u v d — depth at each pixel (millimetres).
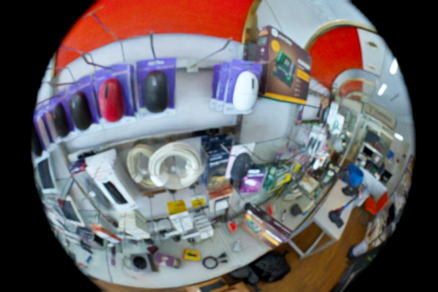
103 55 147
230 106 294
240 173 379
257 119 532
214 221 578
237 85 251
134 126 308
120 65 137
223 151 366
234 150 357
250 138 566
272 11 287
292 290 423
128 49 188
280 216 851
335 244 859
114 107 155
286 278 668
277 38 263
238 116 440
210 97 388
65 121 92
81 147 211
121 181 275
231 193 509
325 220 789
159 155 260
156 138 343
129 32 148
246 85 240
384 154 1606
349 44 224
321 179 1245
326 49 390
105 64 168
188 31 231
